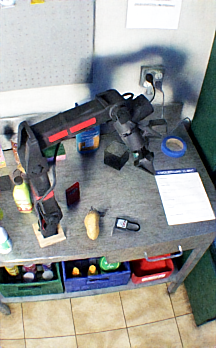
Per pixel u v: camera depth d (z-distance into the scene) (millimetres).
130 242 1019
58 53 1100
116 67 1222
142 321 1615
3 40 1010
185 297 1715
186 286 1706
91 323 1602
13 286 1337
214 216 1094
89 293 1517
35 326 1568
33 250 985
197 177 1218
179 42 1167
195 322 1564
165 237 1034
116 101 726
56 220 929
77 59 1135
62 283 1491
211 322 1591
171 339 1531
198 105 1359
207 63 1266
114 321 1614
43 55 1094
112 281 1473
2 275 1467
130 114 763
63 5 953
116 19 1054
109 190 1165
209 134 1289
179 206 1120
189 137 1382
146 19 1062
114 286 1548
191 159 1288
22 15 951
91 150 1291
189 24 1105
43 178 781
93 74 1231
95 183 1186
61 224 1058
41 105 1305
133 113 793
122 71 1242
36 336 1526
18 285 1333
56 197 1135
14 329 1542
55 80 1191
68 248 996
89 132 1208
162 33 1126
